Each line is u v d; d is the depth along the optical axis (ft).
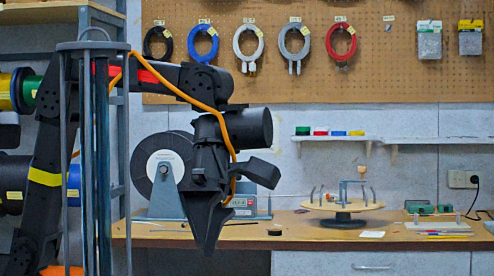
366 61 9.060
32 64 9.662
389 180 9.199
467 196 9.093
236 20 9.221
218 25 9.251
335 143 9.250
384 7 8.989
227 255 9.436
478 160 9.048
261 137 3.278
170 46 9.192
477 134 9.029
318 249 7.240
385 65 9.035
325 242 7.227
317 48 9.122
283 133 9.321
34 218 3.656
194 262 9.495
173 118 9.477
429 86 9.063
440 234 7.386
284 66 9.186
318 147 9.279
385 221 8.319
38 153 3.624
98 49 2.491
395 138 8.745
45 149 3.611
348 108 9.202
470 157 9.058
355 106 9.190
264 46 9.199
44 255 3.691
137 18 9.447
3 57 9.569
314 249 7.245
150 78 3.427
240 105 3.315
